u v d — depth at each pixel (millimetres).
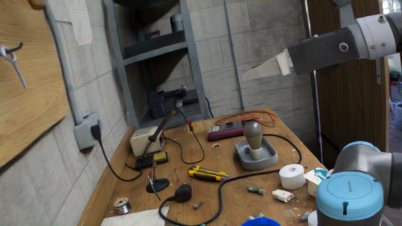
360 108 1749
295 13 2057
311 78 2349
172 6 1828
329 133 2383
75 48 810
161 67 2044
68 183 718
